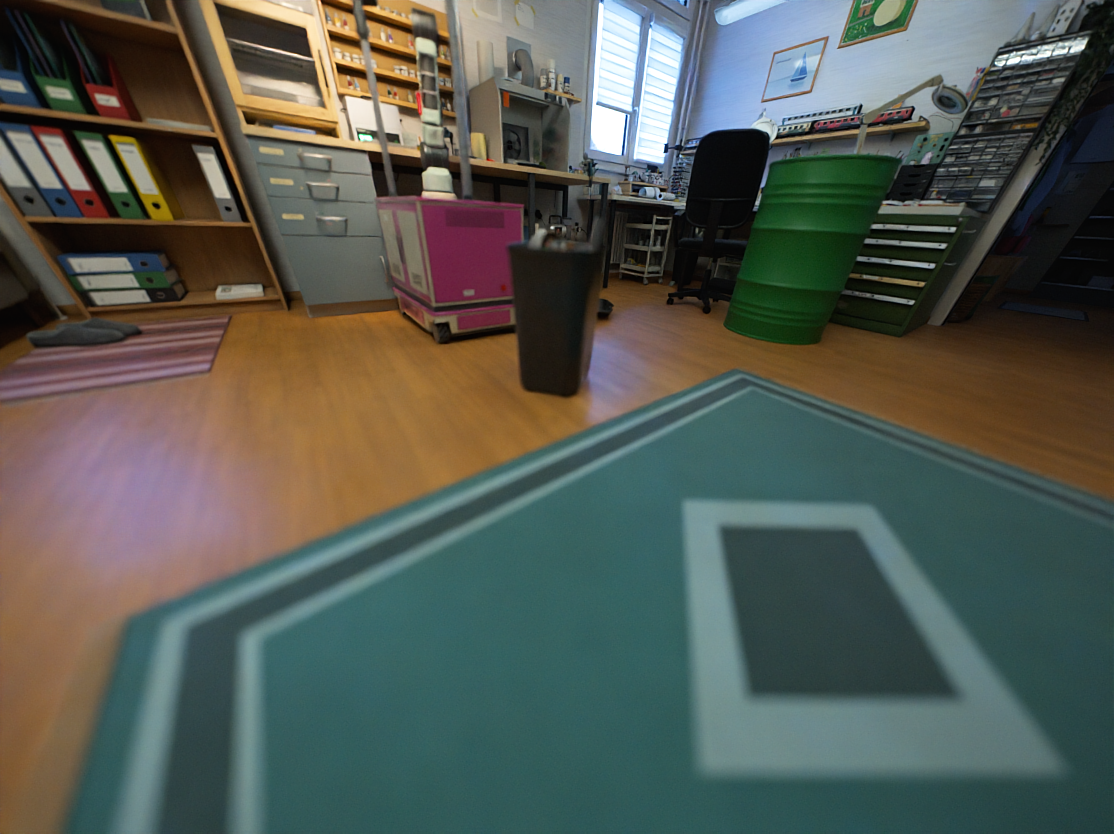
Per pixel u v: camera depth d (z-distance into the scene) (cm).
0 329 157.1
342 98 204.3
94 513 70.0
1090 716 47.7
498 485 82.4
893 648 54.3
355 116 187.0
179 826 35.5
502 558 65.0
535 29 246.5
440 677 48.0
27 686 45.2
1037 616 60.2
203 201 188.5
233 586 57.8
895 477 92.9
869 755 43.0
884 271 221.9
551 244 116.0
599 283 123.9
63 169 143.8
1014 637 56.8
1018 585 65.4
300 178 166.0
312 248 180.1
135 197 159.7
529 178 231.6
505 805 37.9
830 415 122.5
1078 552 73.2
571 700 46.4
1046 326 277.0
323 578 59.8
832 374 159.4
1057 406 140.4
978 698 48.9
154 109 166.7
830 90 272.0
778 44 289.7
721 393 134.1
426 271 149.4
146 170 156.2
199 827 35.5
